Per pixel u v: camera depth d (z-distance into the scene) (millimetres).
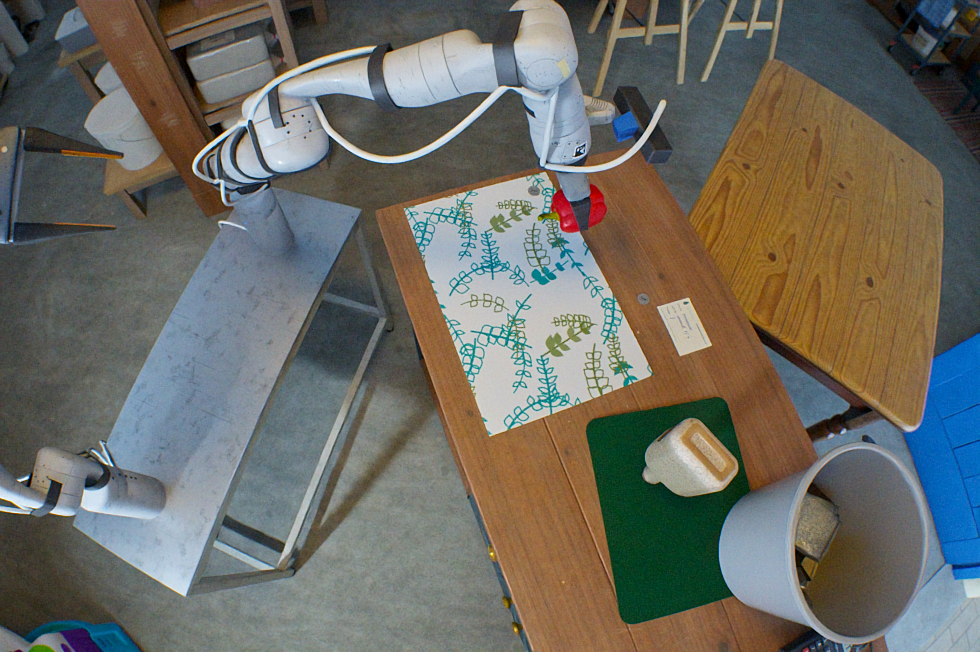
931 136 2535
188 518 892
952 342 1867
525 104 538
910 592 471
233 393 1005
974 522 1281
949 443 1422
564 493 771
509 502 765
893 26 3217
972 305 1962
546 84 461
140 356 1799
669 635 672
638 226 986
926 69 2951
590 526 748
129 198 1943
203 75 1576
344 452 1671
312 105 543
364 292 1926
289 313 1084
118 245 2021
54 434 1647
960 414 1364
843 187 1243
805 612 467
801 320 1055
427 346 873
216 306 1090
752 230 1159
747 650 652
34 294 1913
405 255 949
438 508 1599
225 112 1707
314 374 1786
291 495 1604
